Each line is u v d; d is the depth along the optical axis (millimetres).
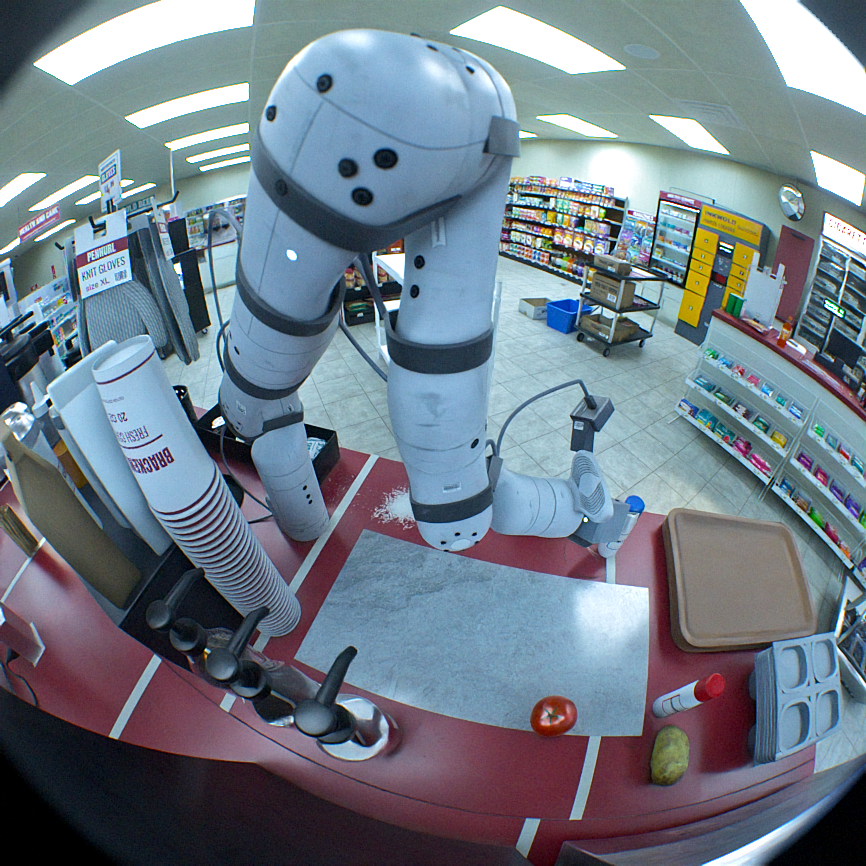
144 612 262
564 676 404
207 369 2882
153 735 238
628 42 950
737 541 534
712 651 372
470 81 86
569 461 2024
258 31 883
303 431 487
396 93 71
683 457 2042
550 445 2139
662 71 1160
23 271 3675
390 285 3862
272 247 141
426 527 302
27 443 186
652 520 635
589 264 2901
